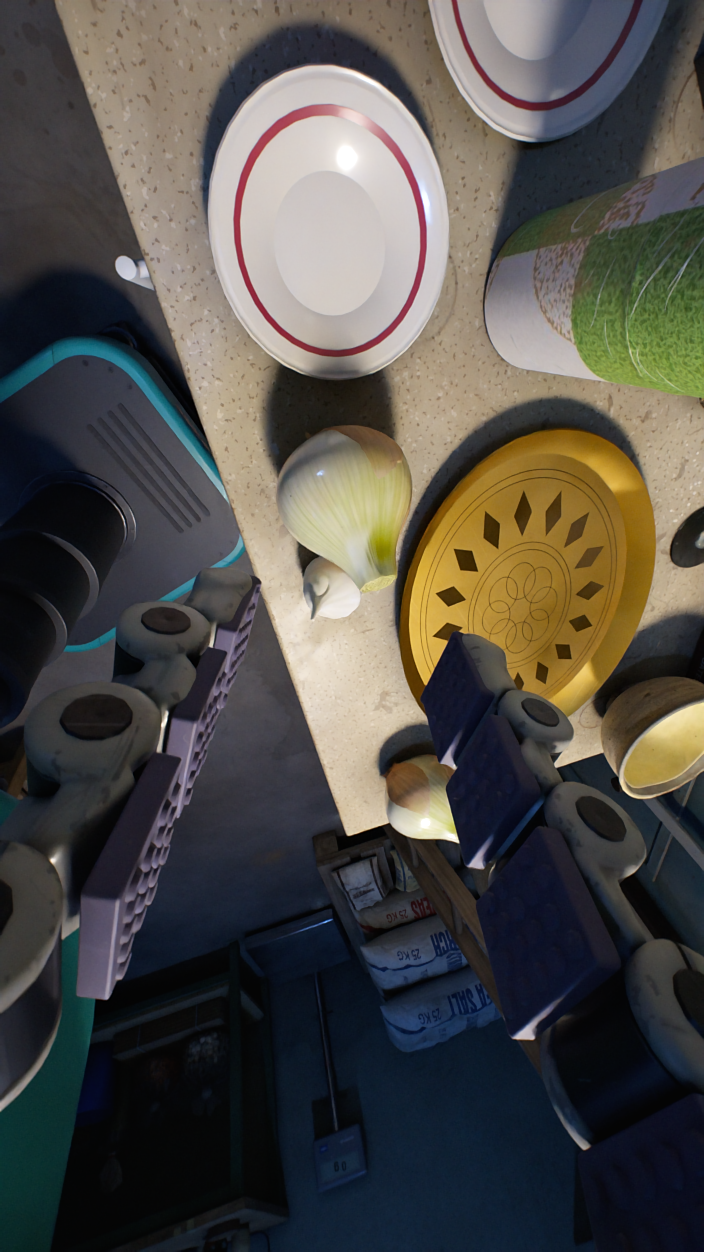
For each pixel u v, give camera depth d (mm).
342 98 197
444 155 227
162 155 205
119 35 184
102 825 51
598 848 66
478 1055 2273
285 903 2268
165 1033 2157
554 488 337
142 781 53
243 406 265
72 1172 2185
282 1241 1920
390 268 241
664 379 176
